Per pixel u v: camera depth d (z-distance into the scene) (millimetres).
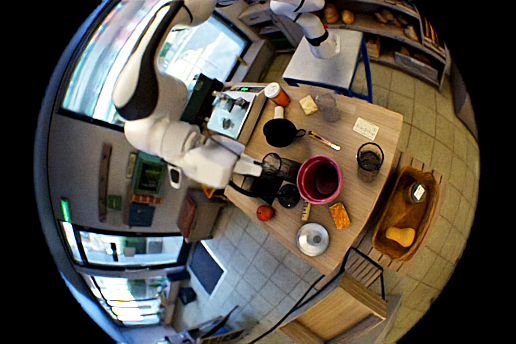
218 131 821
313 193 506
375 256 567
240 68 1808
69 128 649
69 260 581
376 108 449
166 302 2255
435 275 354
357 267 1018
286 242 585
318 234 514
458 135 458
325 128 573
